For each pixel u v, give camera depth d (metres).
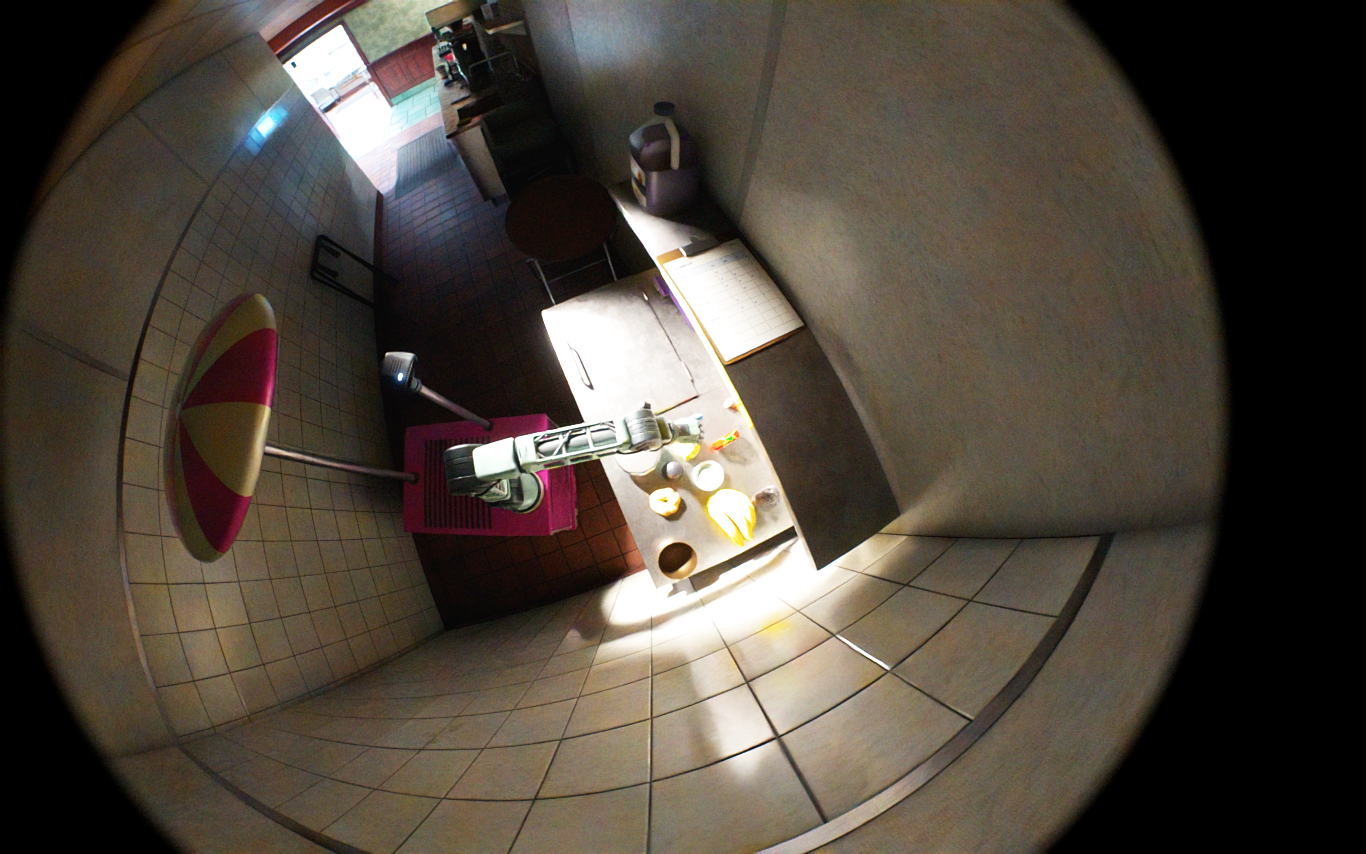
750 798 0.180
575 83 1.218
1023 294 0.200
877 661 0.288
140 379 0.447
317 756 0.320
